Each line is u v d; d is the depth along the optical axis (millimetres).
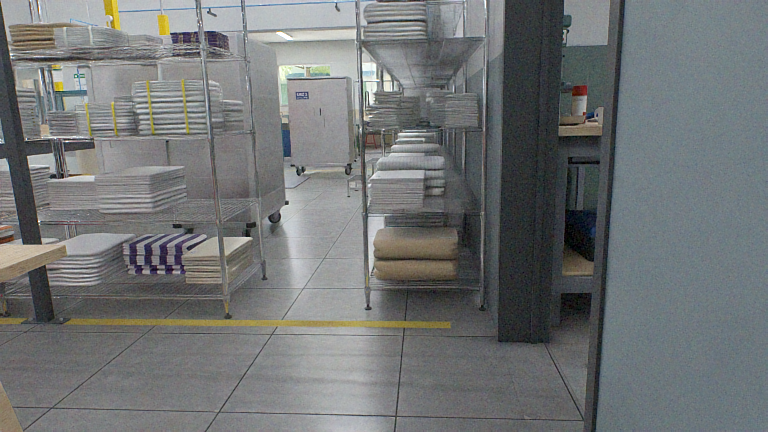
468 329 2260
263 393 1783
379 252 2538
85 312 2578
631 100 748
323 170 8789
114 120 2325
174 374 1931
